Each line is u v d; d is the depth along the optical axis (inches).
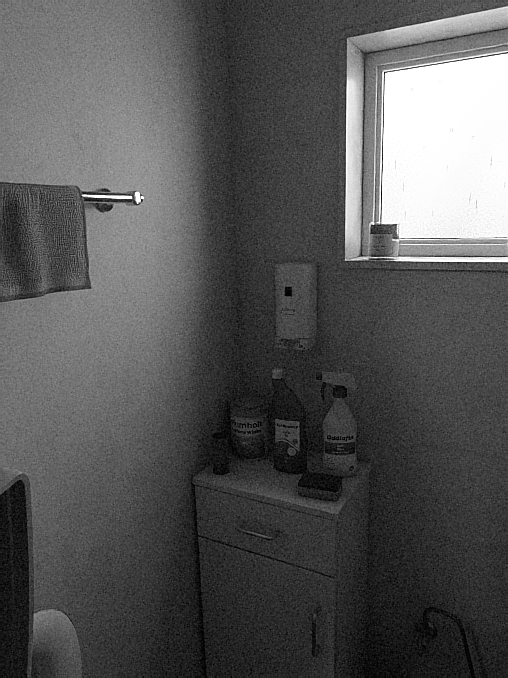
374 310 50.80
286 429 51.13
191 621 54.84
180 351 49.21
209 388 54.28
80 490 39.31
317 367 55.05
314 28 47.84
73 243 32.37
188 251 49.05
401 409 51.64
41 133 33.75
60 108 34.90
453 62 48.38
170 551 50.41
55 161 34.89
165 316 46.76
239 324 58.52
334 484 47.19
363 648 58.19
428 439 50.98
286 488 49.22
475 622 52.71
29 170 33.18
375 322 51.01
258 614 51.69
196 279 50.58
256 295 56.69
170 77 44.70
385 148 52.85
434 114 50.06
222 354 56.04
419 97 50.37
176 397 49.24
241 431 54.13
